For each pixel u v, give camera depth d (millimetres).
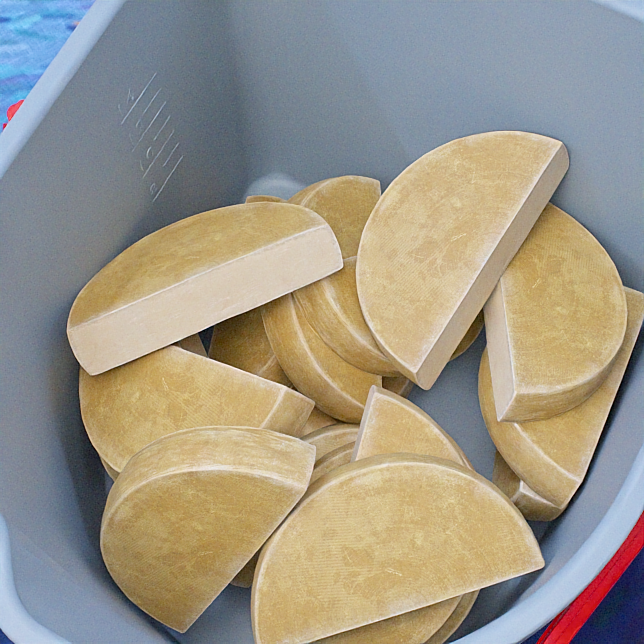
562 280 644
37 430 604
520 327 620
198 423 605
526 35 586
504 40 597
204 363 615
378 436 598
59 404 644
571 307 634
